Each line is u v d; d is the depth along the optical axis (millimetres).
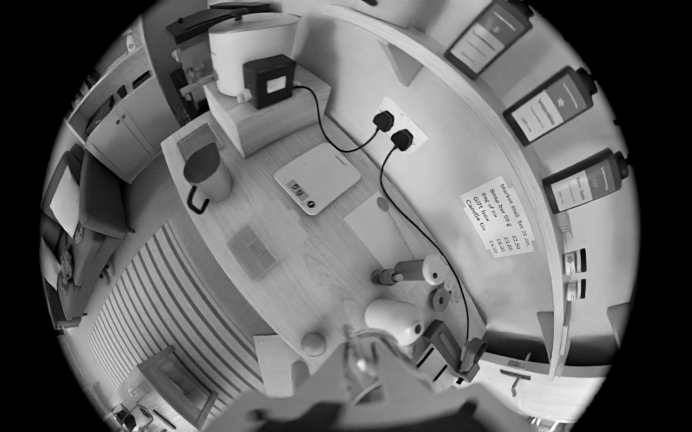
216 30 115
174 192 971
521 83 110
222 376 826
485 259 417
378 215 479
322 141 481
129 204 803
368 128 455
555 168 147
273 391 894
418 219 519
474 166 302
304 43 331
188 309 869
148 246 837
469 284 529
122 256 722
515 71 103
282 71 234
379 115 364
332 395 68
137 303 713
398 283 456
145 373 366
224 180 328
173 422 298
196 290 916
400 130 370
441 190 415
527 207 242
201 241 990
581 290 91
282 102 321
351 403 111
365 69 313
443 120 288
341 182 449
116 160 531
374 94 357
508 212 288
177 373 633
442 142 326
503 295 414
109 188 516
